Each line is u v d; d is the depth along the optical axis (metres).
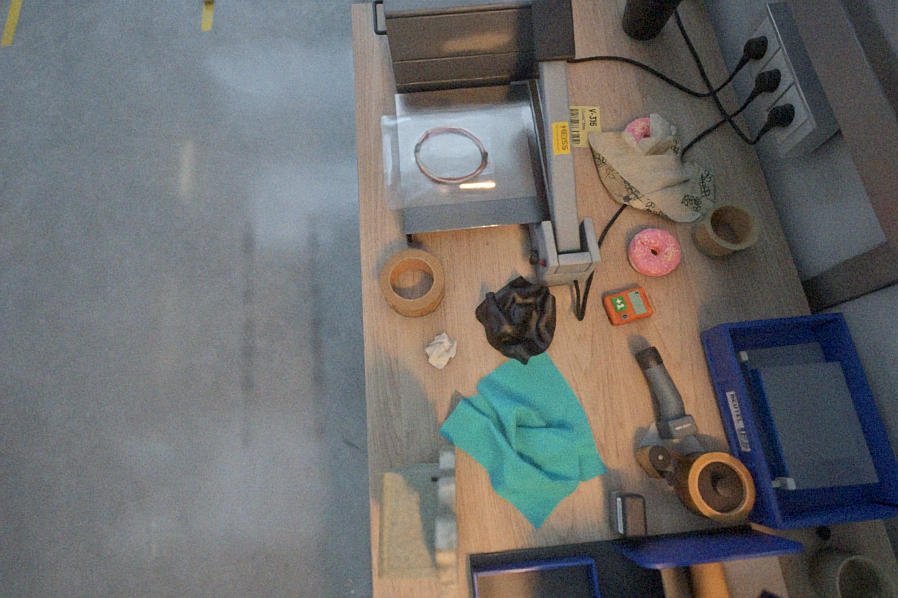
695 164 0.861
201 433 1.603
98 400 1.639
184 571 1.474
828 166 0.766
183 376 1.664
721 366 0.728
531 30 0.817
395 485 0.509
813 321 0.722
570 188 0.724
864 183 0.639
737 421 0.698
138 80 2.070
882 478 0.663
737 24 0.953
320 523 1.514
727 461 0.669
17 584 1.465
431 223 0.783
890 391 0.694
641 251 0.790
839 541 0.684
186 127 1.992
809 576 0.671
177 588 1.459
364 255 0.829
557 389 0.753
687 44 0.973
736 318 0.790
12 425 1.614
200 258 1.805
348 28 2.157
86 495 1.544
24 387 1.654
